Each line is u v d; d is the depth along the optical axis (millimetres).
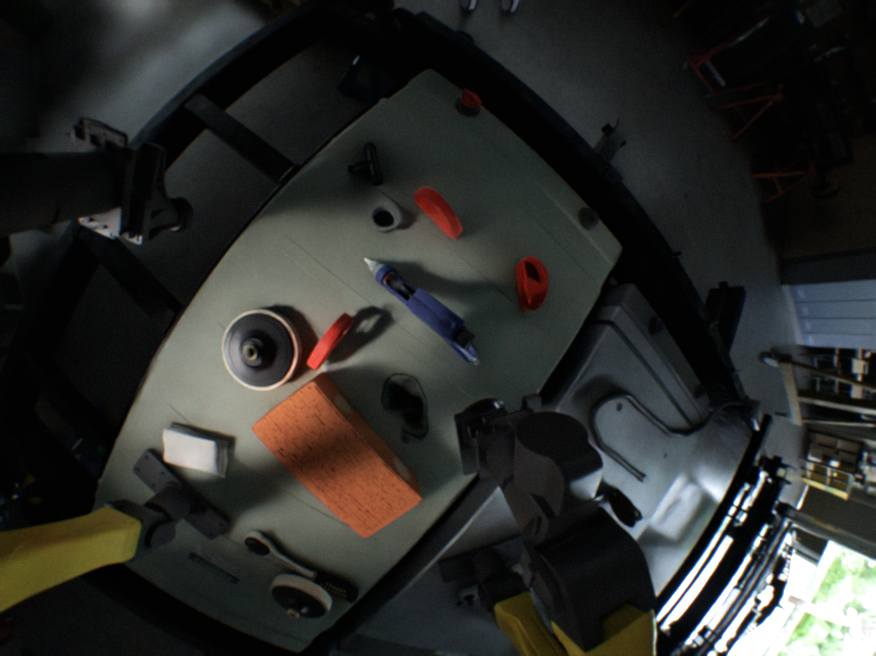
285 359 346
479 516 441
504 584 335
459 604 444
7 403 252
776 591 1542
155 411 313
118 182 136
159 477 299
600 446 488
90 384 661
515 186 460
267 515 358
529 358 465
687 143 1440
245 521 348
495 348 449
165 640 648
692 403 612
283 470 367
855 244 1195
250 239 354
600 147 648
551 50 1148
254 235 355
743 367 1632
